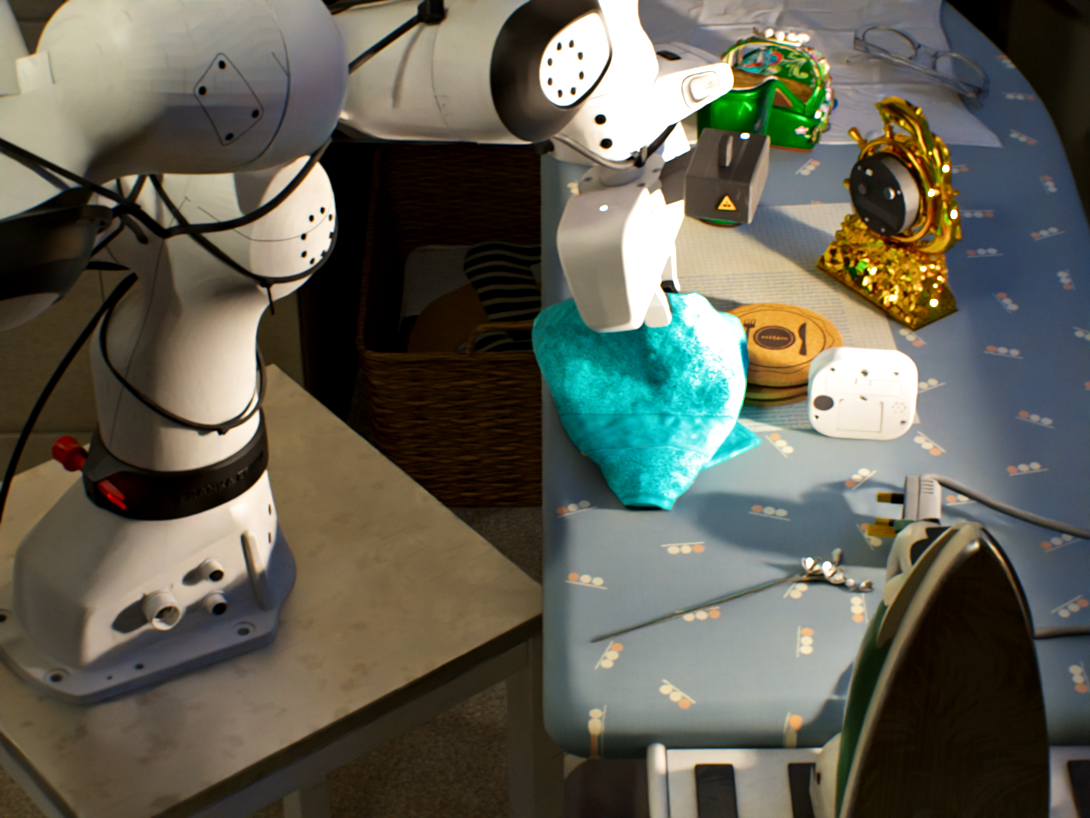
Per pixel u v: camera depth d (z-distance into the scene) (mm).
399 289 3541
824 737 1613
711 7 2366
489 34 1583
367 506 1954
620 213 1695
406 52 1616
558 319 1877
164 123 1340
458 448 3146
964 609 1339
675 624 1683
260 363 1796
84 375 3024
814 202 2097
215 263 1628
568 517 1774
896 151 1925
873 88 2243
